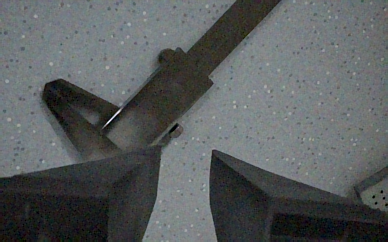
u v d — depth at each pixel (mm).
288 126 317
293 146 322
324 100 319
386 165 349
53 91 264
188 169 304
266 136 314
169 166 299
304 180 332
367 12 311
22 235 123
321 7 301
